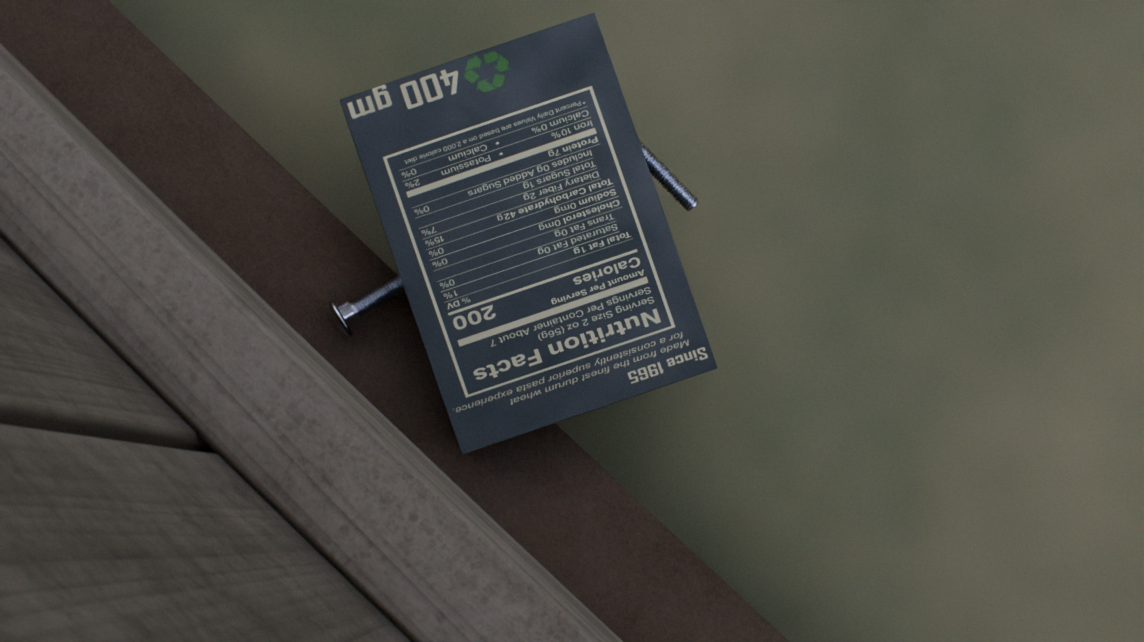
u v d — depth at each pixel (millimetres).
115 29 946
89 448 399
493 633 527
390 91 874
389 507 532
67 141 547
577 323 877
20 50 947
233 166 937
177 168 937
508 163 875
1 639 246
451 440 918
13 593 268
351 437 535
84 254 543
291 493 533
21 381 399
